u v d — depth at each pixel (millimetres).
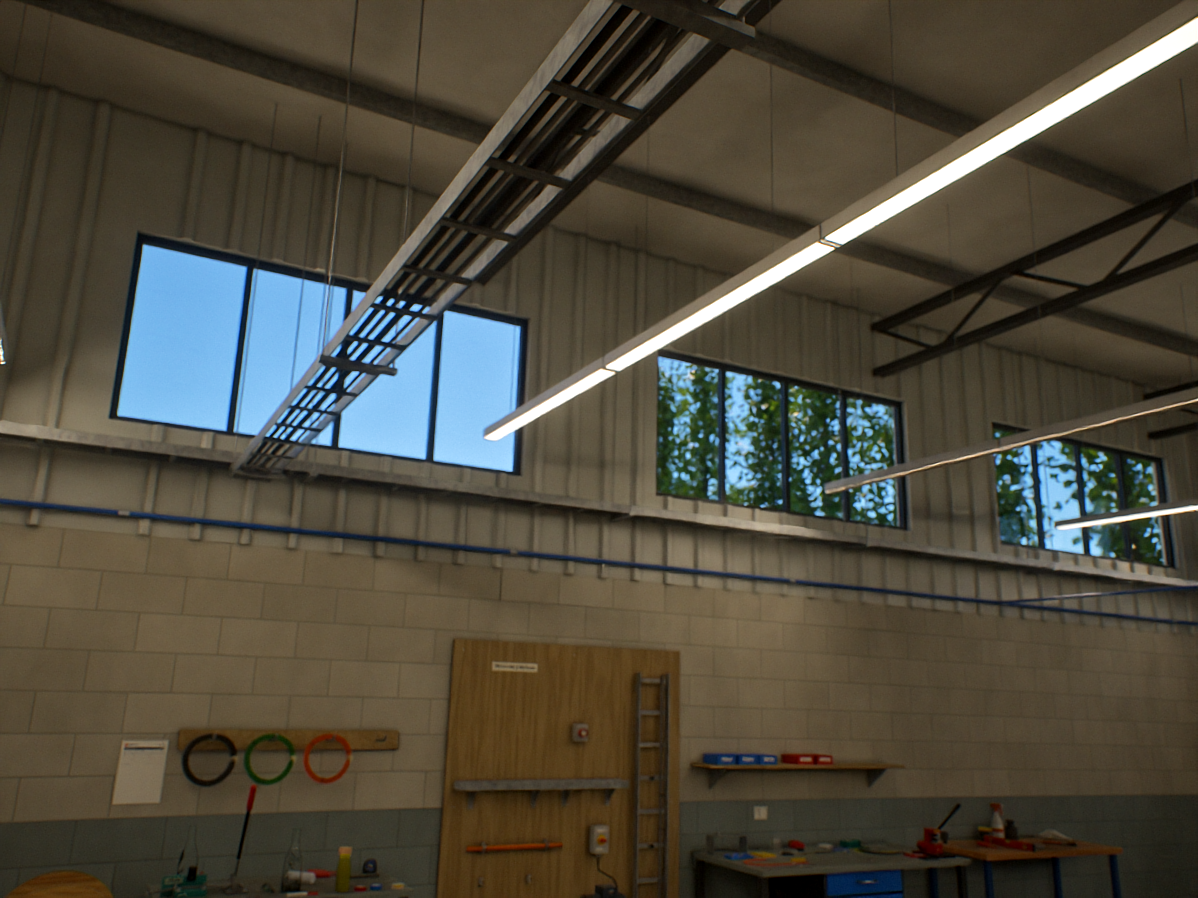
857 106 5327
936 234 6728
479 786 5597
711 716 6578
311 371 3475
